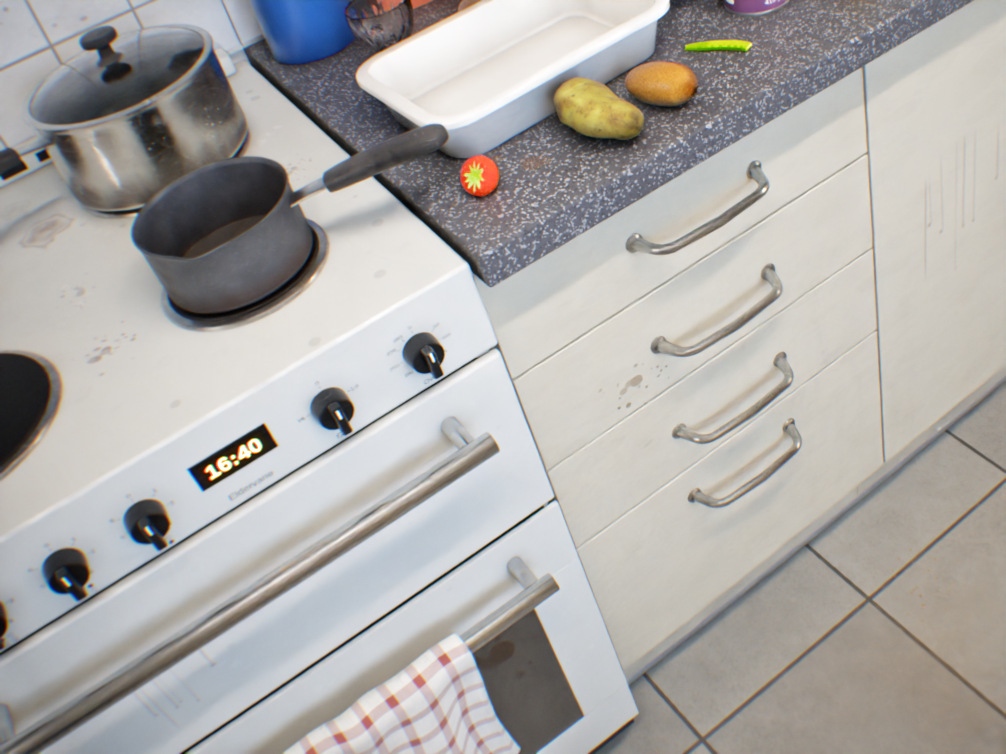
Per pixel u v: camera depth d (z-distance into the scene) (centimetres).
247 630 95.1
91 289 100.0
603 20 119.7
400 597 105.4
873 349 145.1
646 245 106.6
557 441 114.3
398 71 112.3
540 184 98.6
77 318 96.8
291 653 99.7
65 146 103.0
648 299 113.1
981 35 128.8
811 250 126.7
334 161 110.0
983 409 185.7
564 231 96.5
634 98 107.4
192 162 107.9
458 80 115.2
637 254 109.2
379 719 101.4
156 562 86.5
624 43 108.7
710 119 102.2
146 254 89.0
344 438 93.2
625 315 112.1
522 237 93.8
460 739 110.1
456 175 102.2
